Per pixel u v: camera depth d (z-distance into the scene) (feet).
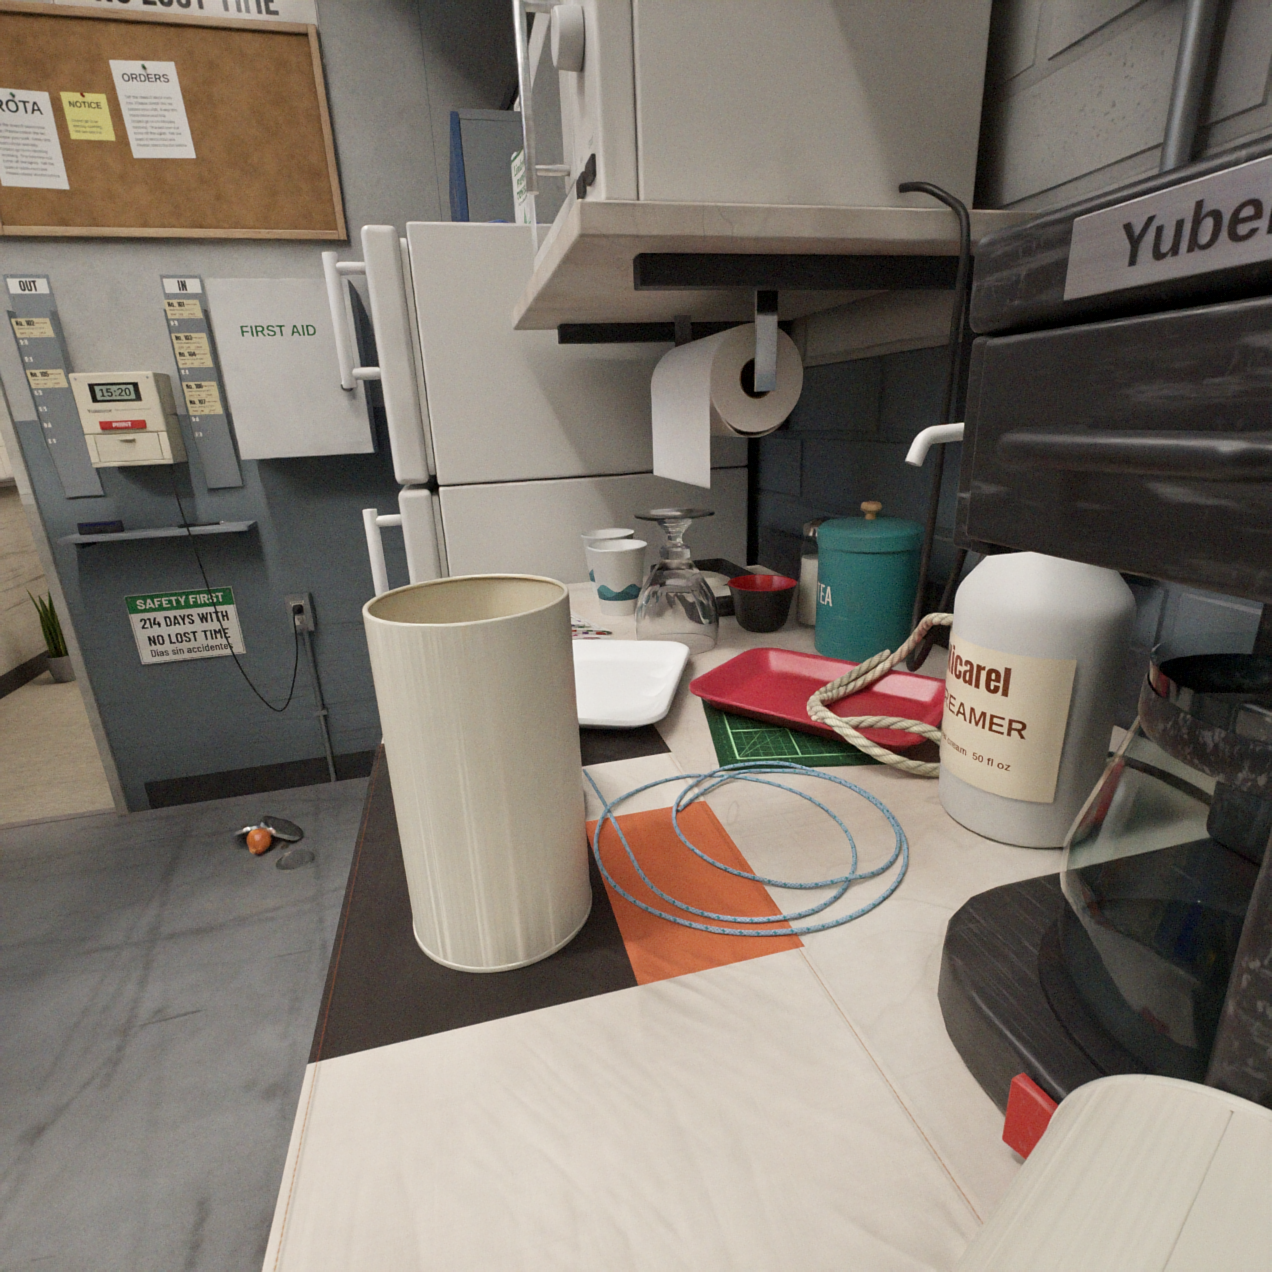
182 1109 4.181
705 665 2.493
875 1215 0.775
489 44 6.366
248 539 7.042
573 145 2.130
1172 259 0.579
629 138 1.828
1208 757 0.688
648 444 3.824
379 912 1.295
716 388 2.416
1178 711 0.720
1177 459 0.484
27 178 5.797
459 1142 0.874
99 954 5.469
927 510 2.648
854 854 1.391
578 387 3.647
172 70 5.829
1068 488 0.697
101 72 5.726
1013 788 1.363
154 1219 3.600
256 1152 3.912
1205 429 0.565
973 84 2.005
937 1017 1.026
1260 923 0.533
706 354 2.465
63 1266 3.413
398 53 6.218
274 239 6.346
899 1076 0.939
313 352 6.288
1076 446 0.562
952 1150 0.843
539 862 1.114
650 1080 0.944
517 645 1.001
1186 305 0.617
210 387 6.475
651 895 1.307
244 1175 3.794
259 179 6.188
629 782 1.713
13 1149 3.989
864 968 1.121
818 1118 0.884
